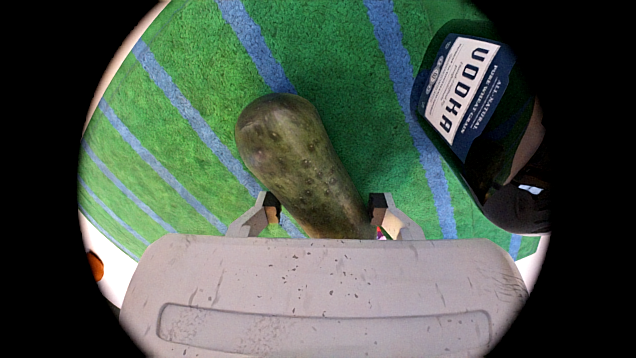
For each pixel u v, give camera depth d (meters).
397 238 0.124
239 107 0.142
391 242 0.106
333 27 0.109
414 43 0.110
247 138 0.100
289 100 0.104
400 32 0.107
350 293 0.087
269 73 0.127
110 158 0.180
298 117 0.101
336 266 0.096
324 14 0.106
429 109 0.097
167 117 0.150
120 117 0.152
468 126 0.067
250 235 0.124
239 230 0.123
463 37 0.076
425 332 0.076
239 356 0.069
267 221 0.149
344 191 0.128
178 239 0.109
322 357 0.071
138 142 0.166
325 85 0.129
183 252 0.102
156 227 0.240
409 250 0.101
